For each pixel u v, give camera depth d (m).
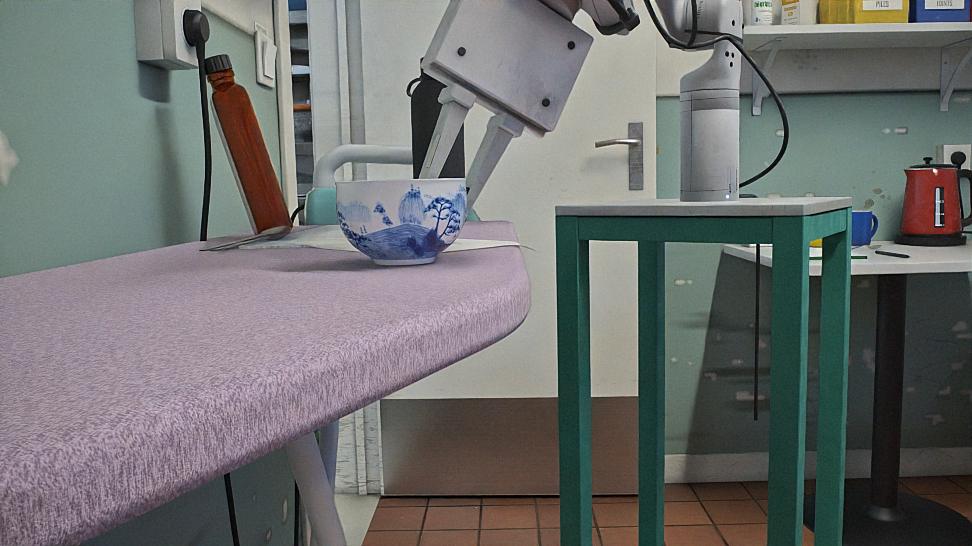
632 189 2.195
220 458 0.221
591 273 2.233
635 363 2.255
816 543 1.341
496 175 2.216
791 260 1.017
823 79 2.272
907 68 2.264
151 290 0.446
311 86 2.281
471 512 2.233
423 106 1.052
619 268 2.227
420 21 2.180
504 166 2.212
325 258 0.623
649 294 1.473
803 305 1.023
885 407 2.028
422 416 2.305
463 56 0.579
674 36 1.213
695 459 2.396
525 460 2.303
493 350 2.273
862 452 2.384
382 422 2.314
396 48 2.192
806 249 1.024
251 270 0.544
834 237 1.274
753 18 2.119
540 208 2.220
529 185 2.215
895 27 2.000
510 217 2.227
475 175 0.599
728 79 1.187
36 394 0.216
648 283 1.471
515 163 2.210
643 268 1.474
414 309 0.352
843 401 1.297
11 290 0.463
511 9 0.592
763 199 1.255
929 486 2.309
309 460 0.532
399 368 0.311
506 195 2.221
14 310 0.380
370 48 2.196
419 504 2.299
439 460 2.317
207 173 0.872
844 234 1.265
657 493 1.509
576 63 0.617
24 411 0.199
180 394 0.217
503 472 2.311
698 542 2.005
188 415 0.212
